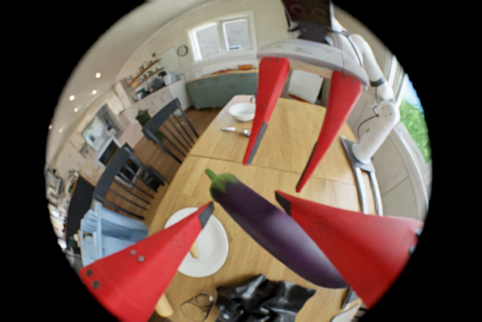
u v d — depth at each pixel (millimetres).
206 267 200
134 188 1304
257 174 354
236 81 1531
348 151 348
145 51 969
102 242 188
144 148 1893
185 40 996
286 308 103
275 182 331
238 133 482
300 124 486
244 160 91
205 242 246
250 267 204
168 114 634
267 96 77
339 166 325
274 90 74
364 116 517
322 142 61
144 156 1721
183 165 415
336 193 273
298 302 107
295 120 509
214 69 1682
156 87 1818
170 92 1787
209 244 242
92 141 1550
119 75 1369
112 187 1402
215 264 203
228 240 252
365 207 196
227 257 225
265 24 623
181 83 1923
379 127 148
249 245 239
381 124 133
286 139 431
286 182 326
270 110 83
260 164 375
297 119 514
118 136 3375
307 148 392
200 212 76
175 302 121
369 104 392
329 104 54
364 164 278
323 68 50
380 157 368
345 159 338
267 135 455
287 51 57
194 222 63
